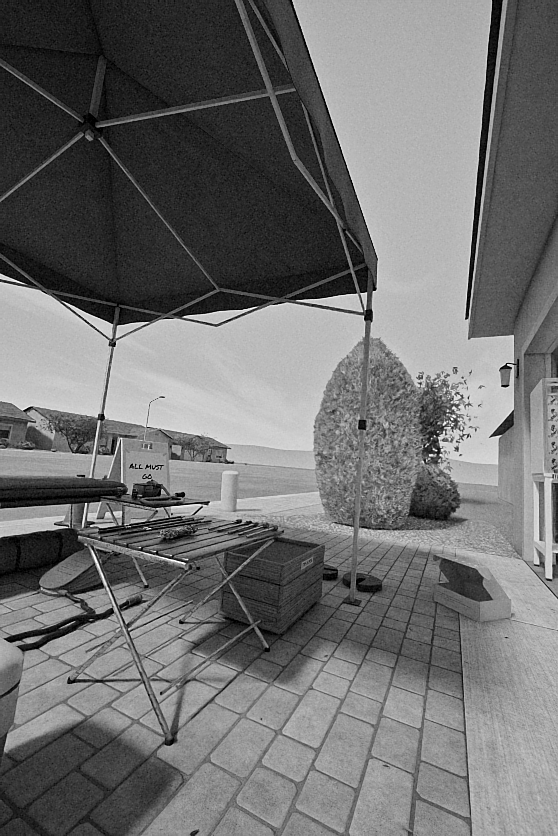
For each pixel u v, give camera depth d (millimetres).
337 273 2364
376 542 3725
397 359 4905
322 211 2038
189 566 943
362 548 3380
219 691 1122
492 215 2696
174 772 819
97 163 2192
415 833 731
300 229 2220
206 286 2817
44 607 1586
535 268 3306
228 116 1598
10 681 591
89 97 1899
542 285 3021
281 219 2197
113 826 691
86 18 1559
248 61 1273
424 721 1065
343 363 5028
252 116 1526
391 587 2287
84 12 1528
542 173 2299
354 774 858
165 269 2768
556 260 2617
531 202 2540
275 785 809
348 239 2200
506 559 3446
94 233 2588
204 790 782
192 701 1062
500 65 1709
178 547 1038
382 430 4463
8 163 2002
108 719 963
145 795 759
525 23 1562
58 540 2167
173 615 1617
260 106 1458
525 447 3612
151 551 984
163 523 1376
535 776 899
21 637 1316
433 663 1401
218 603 1796
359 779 847
